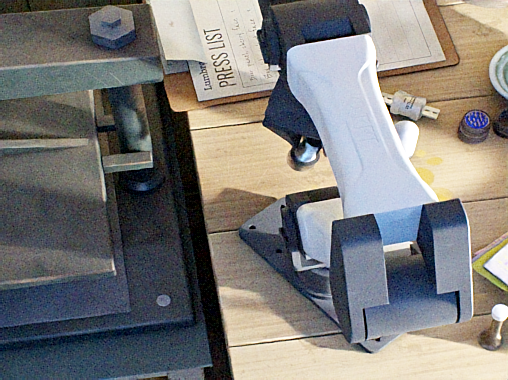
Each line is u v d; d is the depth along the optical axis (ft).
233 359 4.155
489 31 4.790
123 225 4.732
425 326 3.116
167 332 4.618
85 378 4.534
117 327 4.535
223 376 7.179
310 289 4.208
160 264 4.652
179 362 4.561
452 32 4.789
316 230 3.720
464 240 2.968
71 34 3.857
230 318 4.226
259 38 3.452
